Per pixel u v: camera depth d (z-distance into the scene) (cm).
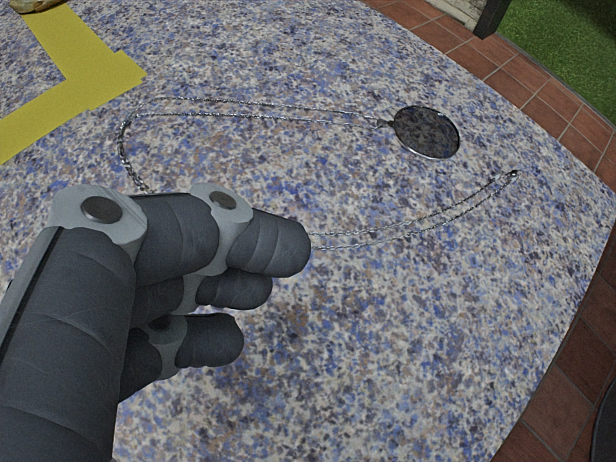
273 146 21.8
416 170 22.1
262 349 16.4
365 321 17.5
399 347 17.0
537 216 21.6
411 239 19.8
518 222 21.2
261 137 22.0
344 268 18.7
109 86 22.9
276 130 22.4
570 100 159.8
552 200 22.3
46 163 19.7
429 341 17.3
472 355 17.1
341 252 19.0
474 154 23.3
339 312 17.6
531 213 21.6
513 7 202.3
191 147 21.2
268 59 25.5
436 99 25.4
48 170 19.5
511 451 84.9
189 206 5.8
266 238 6.7
